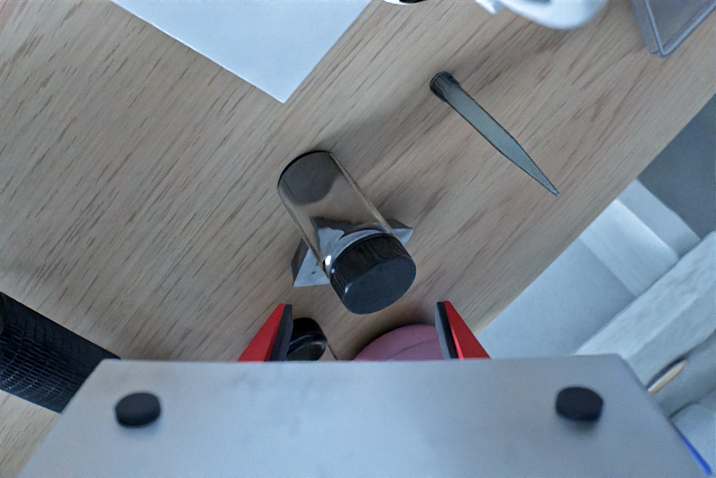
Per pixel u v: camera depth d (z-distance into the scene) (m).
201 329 0.266
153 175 0.201
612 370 0.080
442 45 0.222
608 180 0.350
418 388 0.078
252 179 0.223
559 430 0.068
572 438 0.066
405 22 0.208
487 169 0.286
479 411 0.072
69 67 0.162
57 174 0.183
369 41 0.206
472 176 0.284
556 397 0.072
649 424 0.068
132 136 0.187
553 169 0.313
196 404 0.075
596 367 0.081
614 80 0.287
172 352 0.267
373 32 0.204
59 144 0.176
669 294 0.470
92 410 0.073
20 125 0.166
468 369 0.082
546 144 0.296
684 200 1.022
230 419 0.072
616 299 1.019
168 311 0.248
